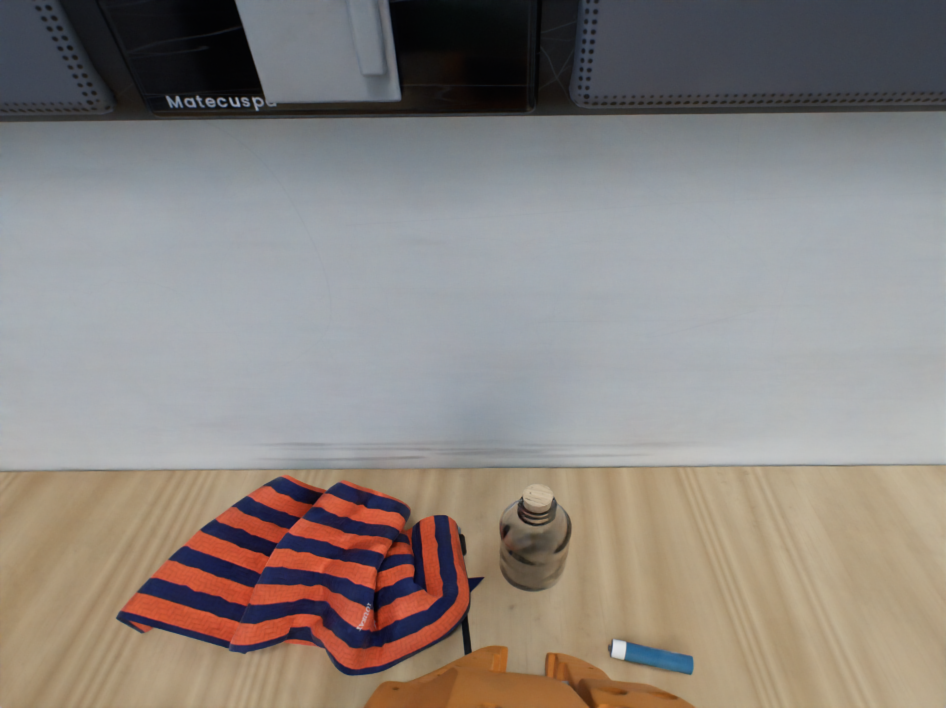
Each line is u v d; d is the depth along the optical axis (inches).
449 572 12.79
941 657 12.08
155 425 14.99
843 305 11.79
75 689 11.79
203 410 14.50
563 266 11.02
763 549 14.19
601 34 5.31
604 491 15.69
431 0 5.13
